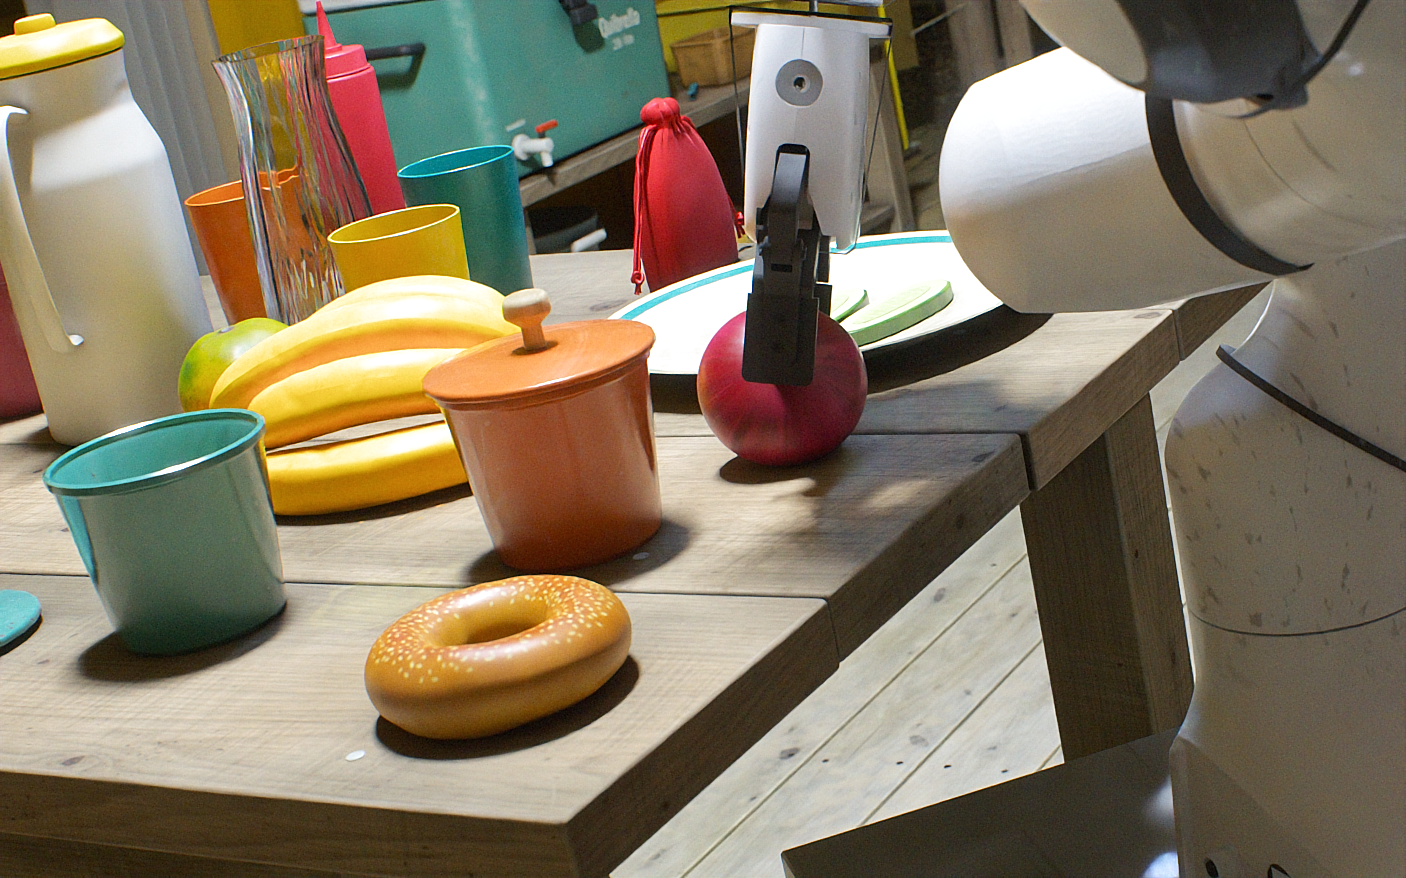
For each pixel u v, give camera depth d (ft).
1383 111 2.246
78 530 3.287
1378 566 3.191
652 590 3.277
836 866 3.800
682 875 7.858
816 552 3.298
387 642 2.926
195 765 2.946
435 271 4.346
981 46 18.762
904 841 3.843
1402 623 3.230
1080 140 2.924
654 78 13.234
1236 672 3.272
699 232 4.920
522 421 3.295
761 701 2.985
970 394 3.881
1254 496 3.159
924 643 9.376
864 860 3.804
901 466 3.591
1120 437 4.639
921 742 8.511
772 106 3.465
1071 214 2.956
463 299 4.032
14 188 4.280
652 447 3.450
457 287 4.045
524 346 3.412
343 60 5.170
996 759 8.280
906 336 4.222
